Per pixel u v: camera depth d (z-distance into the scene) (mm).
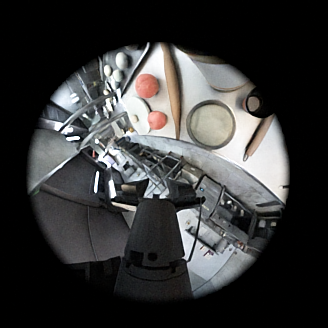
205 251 496
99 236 491
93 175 1702
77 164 1025
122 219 1517
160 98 116
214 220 577
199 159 1065
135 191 88
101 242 418
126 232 1147
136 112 206
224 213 877
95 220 705
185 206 73
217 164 767
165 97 105
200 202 71
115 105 283
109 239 603
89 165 1729
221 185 912
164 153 1984
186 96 73
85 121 1385
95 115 1642
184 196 73
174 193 99
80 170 1089
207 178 1061
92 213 763
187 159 1364
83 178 1097
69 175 602
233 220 619
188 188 84
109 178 1811
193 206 75
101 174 2364
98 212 946
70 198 408
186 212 1340
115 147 3094
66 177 495
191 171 1235
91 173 1634
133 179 2555
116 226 1081
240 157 73
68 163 645
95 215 802
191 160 1278
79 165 1112
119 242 706
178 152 1435
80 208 550
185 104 96
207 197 865
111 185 1560
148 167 1677
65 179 453
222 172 751
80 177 985
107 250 360
